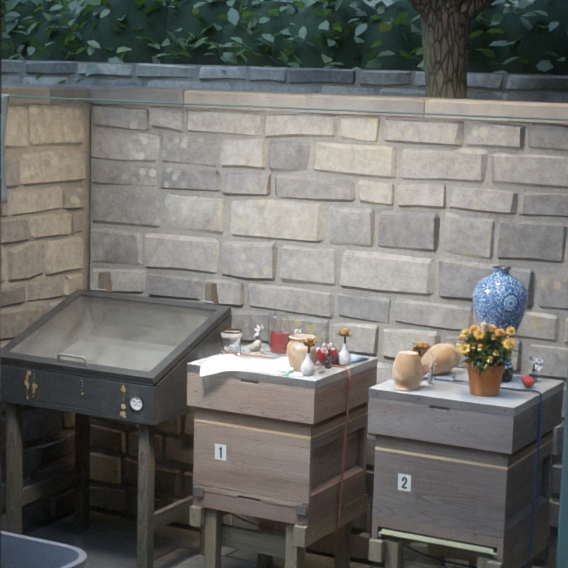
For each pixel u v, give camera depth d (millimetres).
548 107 5296
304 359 5147
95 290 6329
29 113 5918
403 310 5658
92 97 6200
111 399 5449
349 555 5580
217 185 5982
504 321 5034
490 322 5047
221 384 5215
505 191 5426
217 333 5716
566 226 5339
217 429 5268
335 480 5330
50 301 6154
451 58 6548
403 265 5640
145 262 6175
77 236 6277
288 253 5859
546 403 5004
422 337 5630
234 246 5971
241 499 5254
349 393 5266
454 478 4863
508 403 4775
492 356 4883
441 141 5503
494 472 4795
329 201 5771
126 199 6194
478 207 5470
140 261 6209
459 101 5460
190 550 5954
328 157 5728
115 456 6384
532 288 5426
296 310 5878
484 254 5488
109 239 6248
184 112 6032
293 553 5195
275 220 5873
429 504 4915
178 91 5998
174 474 6231
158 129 6099
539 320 5417
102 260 6285
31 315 6014
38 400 5607
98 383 5468
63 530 6164
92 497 6446
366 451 5517
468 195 5492
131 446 6323
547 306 5398
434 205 5549
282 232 5862
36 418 6125
